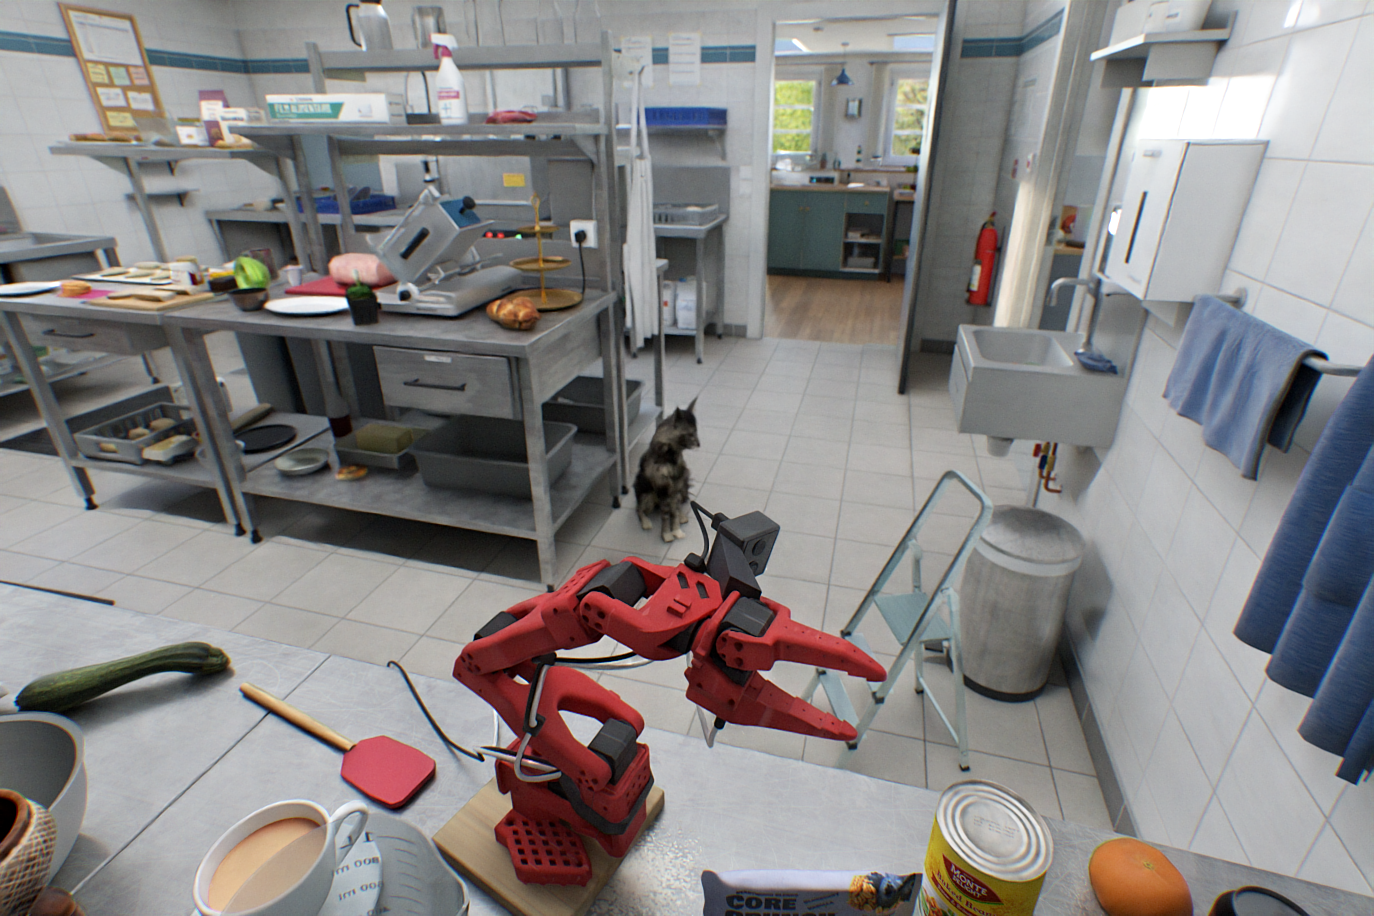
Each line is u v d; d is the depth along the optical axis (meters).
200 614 2.215
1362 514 0.802
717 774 0.632
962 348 2.077
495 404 1.986
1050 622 1.758
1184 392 1.228
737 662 0.380
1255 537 1.130
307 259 2.791
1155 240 1.337
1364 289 0.949
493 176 4.357
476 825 0.568
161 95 4.712
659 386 3.252
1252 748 1.081
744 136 4.505
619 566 0.434
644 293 2.627
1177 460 1.430
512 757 0.526
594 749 0.484
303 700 0.716
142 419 2.933
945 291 4.551
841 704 1.693
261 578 2.390
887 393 4.019
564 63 2.336
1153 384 1.591
